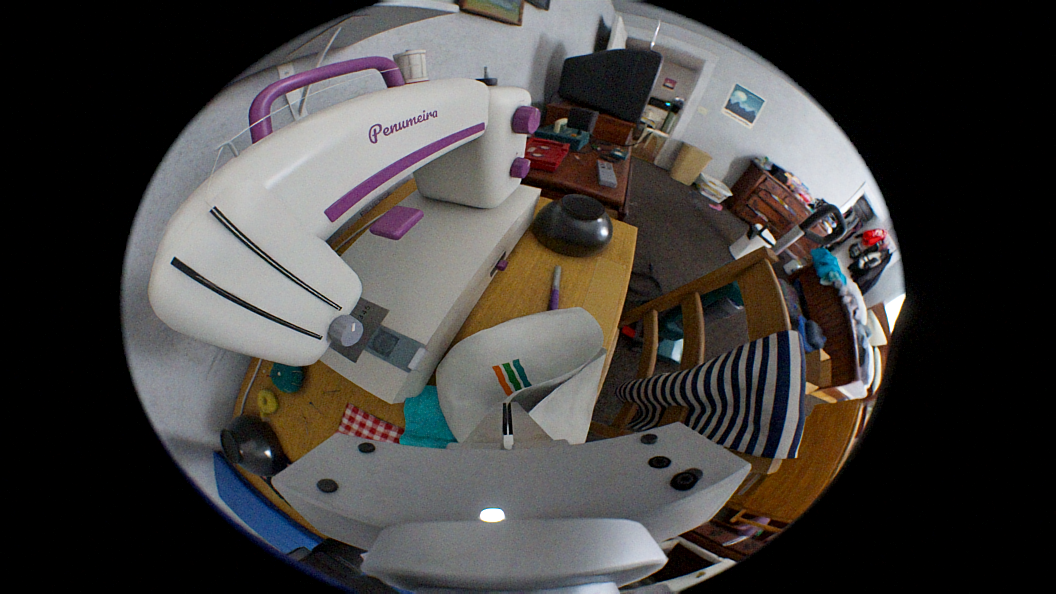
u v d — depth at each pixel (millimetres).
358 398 239
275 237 58
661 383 317
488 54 279
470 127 132
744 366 184
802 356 118
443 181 237
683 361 335
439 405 235
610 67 389
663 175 2073
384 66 65
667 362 996
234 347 52
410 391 204
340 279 109
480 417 209
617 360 1033
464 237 255
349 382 247
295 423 202
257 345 64
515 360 211
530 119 156
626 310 1162
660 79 1898
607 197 524
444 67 248
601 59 362
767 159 1088
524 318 229
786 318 163
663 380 317
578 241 325
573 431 189
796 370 114
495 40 227
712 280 314
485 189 235
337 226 97
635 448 55
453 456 58
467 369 212
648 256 1360
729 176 1747
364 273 227
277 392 219
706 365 252
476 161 195
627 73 387
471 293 257
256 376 222
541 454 60
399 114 75
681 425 62
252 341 61
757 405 138
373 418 227
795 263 1386
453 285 225
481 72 342
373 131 71
